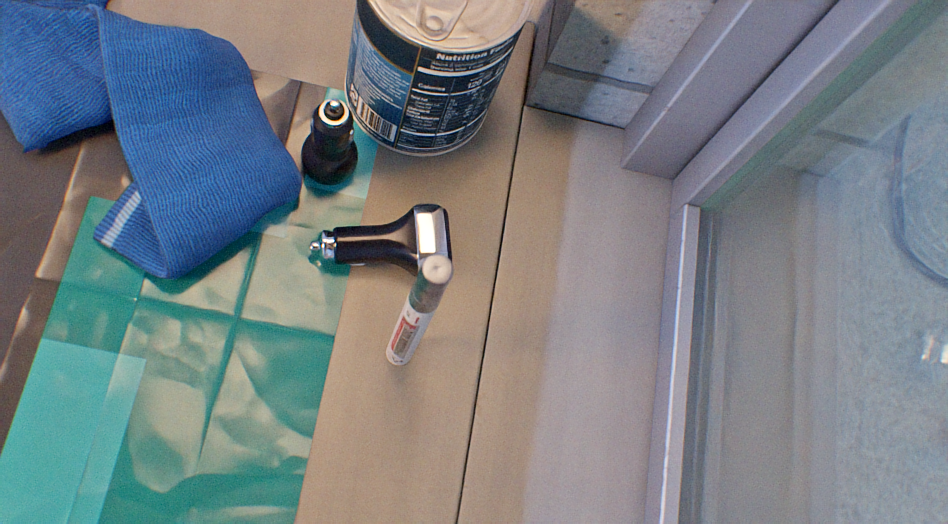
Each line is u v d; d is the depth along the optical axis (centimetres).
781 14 41.6
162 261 48.9
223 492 46.3
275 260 50.9
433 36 44.6
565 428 50.7
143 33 50.1
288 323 49.8
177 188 48.5
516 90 57.6
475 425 49.8
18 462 45.0
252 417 47.8
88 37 51.3
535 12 62.8
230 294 49.8
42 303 47.9
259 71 54.7
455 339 51.3
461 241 53.4
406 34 44.5
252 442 47.4
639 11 47.7
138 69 49.7
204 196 48.7
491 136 56.1
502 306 52.5
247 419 47.7
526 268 53.5
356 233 50.1
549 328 52.5
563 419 50.8
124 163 51.3
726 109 49.2
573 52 51.8
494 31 45.6
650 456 50.1
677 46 49.9
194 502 45.9
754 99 46.6
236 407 47.8
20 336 47.1
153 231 49.1
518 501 48.8
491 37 45.4
